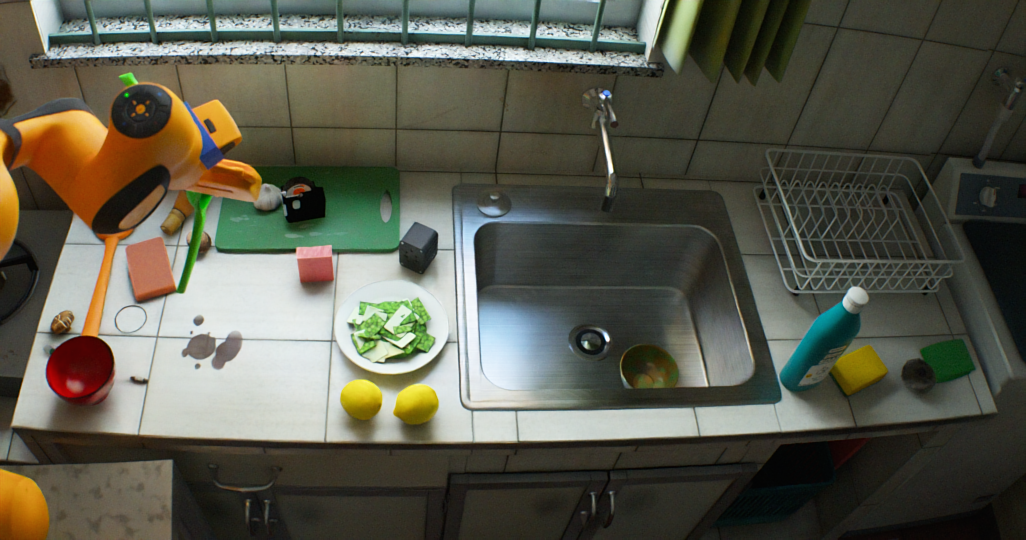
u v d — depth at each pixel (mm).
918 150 1640
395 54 1383
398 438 1235
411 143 1563
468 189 1583
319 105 1475
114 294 1351
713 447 1318
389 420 1254
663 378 1538
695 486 1501
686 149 1613
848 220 1634
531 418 1279
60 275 1363
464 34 1404
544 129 1554
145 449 1256
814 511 1956
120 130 823
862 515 1806
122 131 823
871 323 1461
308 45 1381
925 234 1681
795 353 1305
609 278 1676
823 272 1533
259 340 1323
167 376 1261
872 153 1643
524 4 1456
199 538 1366
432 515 1510
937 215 1634
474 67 1409
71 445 1244
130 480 1166
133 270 1359
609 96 1414
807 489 1741
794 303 1476
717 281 1553
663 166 1647
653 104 1517
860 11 1356
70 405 1205
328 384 1284
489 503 1494
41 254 1439
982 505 1968
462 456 1359
